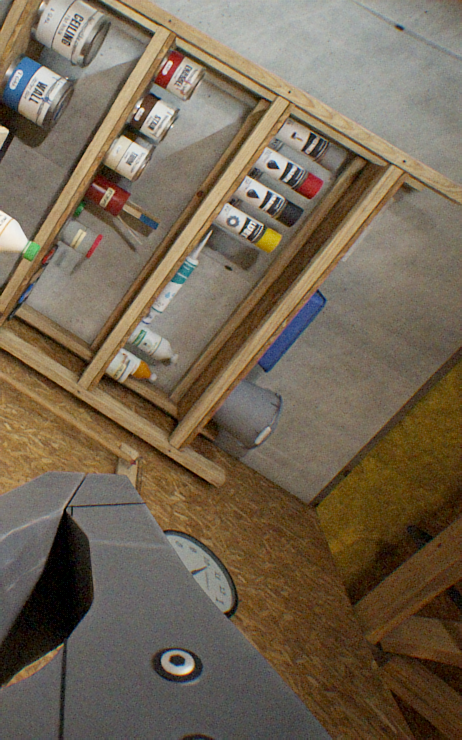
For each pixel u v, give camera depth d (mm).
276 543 1880
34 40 1862
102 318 2231
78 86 2023
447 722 1722
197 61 1915
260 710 57
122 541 95
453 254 1887
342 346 2049
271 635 1494
